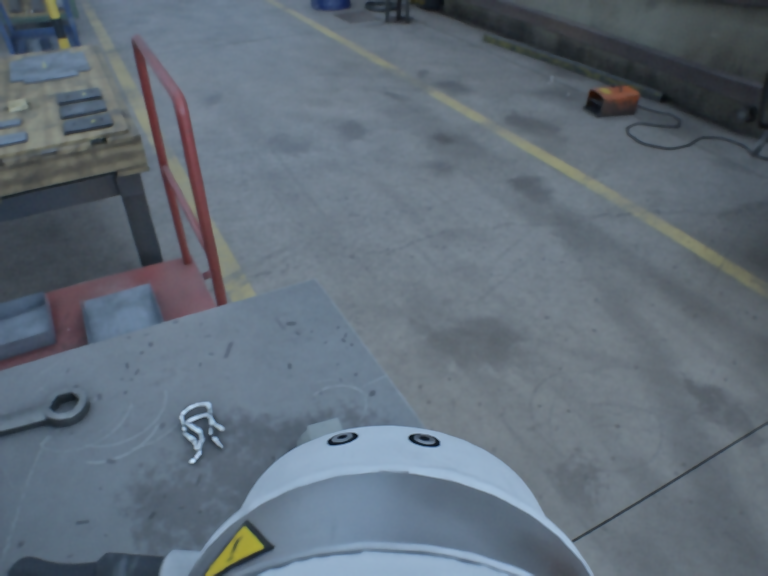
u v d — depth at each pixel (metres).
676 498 1.444
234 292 2.105
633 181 2.809
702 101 3.506
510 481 0.127
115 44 4.738
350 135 3.226
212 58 4.367
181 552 0.120
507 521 0.081
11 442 0.497
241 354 0.587
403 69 4.154
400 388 1.740
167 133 3.241
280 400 0.539
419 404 1.691
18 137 1.734
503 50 4.563
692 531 1.371
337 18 5.364
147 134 3.230
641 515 1.409
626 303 2.065
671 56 3.510
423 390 1.734
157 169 2.886
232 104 3.595
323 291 0.669
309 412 0.528
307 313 0.638
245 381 0.558
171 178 1.572
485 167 2.917
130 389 0.549
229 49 4.557
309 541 0.073
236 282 2.153
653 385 1.753
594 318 1.999
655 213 2.568
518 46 4.481
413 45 4.648
